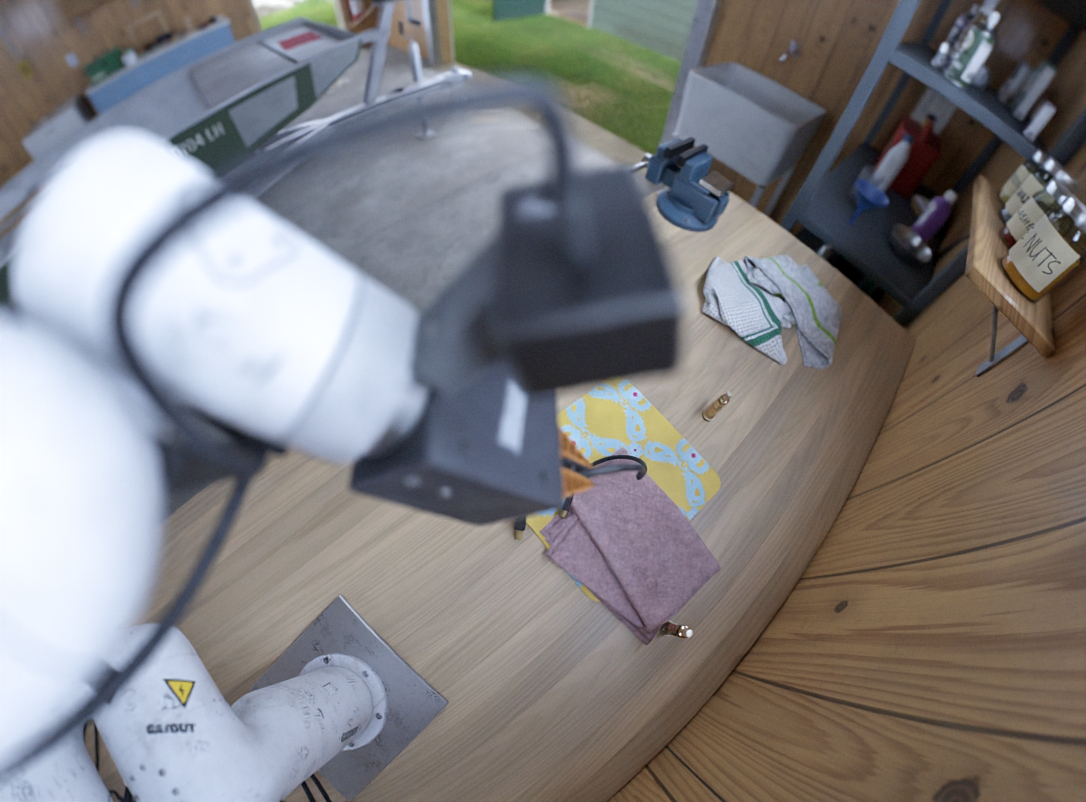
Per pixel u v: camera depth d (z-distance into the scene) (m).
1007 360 0.344
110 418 0.051
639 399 0.618
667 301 0.087
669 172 0.812
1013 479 0.235
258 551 0.481
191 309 0.090
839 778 0.175
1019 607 0.152
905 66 0.521
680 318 0.090
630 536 0.503
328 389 0.122
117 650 0.160
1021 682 0.114
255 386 0.109
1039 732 0.081
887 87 1.139
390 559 0.493
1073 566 0.127
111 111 1.376
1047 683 0.097
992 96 0.603
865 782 0.155
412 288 1.876
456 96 0.059
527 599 0.477
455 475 0.153
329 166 2.414
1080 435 0.177
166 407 0.079
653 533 0.505
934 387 0.509
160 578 0.440
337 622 0.438
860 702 0.224
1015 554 0.185
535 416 0.208
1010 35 0.633
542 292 0.097
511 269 0.105
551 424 0.218
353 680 0.379
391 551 0.498
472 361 0.136
